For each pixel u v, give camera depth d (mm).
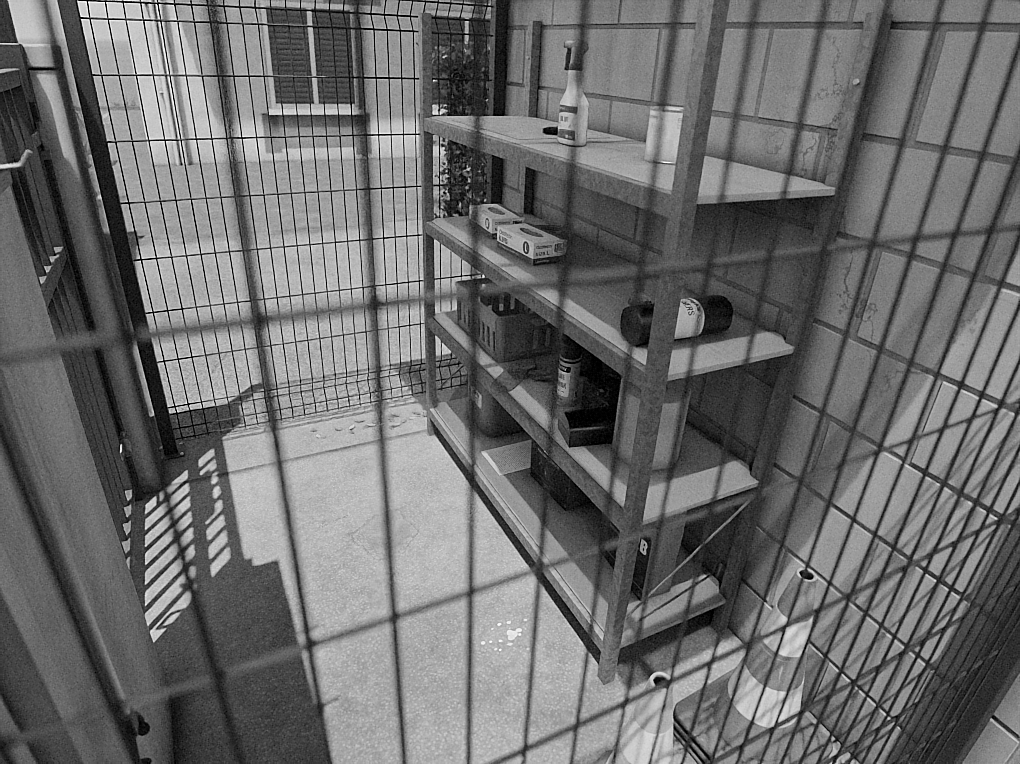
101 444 1912
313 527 2227
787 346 1462
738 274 1630
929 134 1148
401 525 2259
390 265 4903
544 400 1966
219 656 1739
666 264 359
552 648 1819
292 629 1834
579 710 516
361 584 2003
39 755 581
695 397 1863
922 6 1116
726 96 1559
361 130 249
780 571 1680
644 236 336
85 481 1182
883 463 1352
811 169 1384
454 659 1771
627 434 1648
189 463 2524
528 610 1940
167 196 6740
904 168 1202
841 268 1363
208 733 1540
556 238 1944
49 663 791
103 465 1854
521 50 2394
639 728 1167
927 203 437
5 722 626
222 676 339
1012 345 1087
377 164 9021
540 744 520
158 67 7860
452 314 2561
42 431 966
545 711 1641
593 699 1678
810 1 1310
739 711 1454
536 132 1898
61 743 592
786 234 1475
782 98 1416
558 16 2137
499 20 2414
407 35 8865
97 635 844
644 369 1325
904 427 1296
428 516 2309
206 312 3920
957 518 1226
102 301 2009
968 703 1174
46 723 572
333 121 8971
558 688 1703
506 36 2454
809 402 1501
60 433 1070
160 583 1961
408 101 9262
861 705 860
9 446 240
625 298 1699
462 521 2293
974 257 1118
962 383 578
